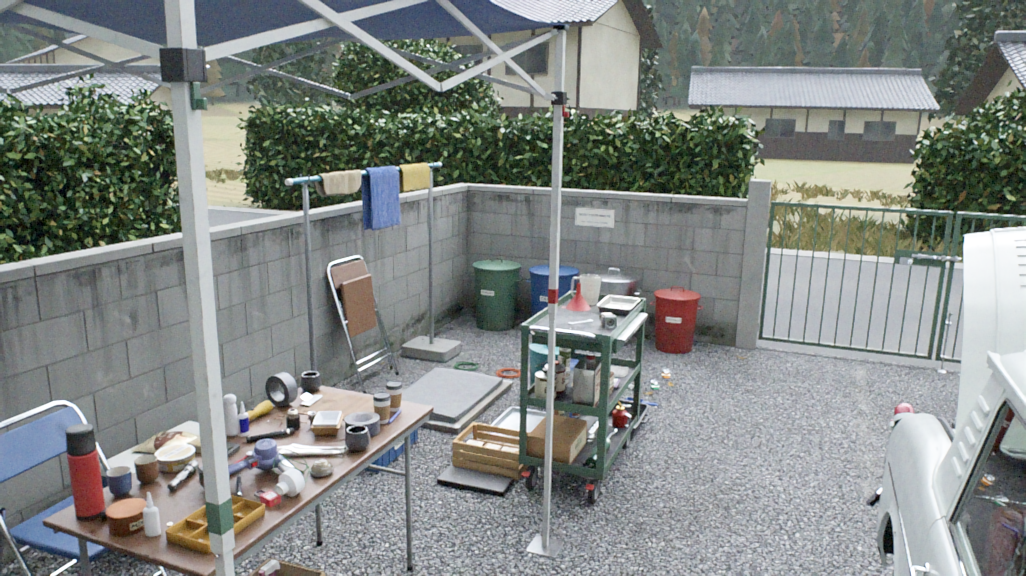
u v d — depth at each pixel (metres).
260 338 4.257
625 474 3.823
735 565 3.045
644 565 3.040
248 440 2.500
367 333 5.327
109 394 3.328
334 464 2.364
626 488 3.673
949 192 10.781
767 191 5.645
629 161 12.506
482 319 6.341
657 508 3.486
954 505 1.812
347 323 4.838
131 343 3.416
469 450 3.796
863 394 4.992
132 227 6.414
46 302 2.997
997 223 10.528
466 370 5.315
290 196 15.310
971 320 2.200
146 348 3.500
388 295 5.548
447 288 6.468
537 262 6.525
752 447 4.154
